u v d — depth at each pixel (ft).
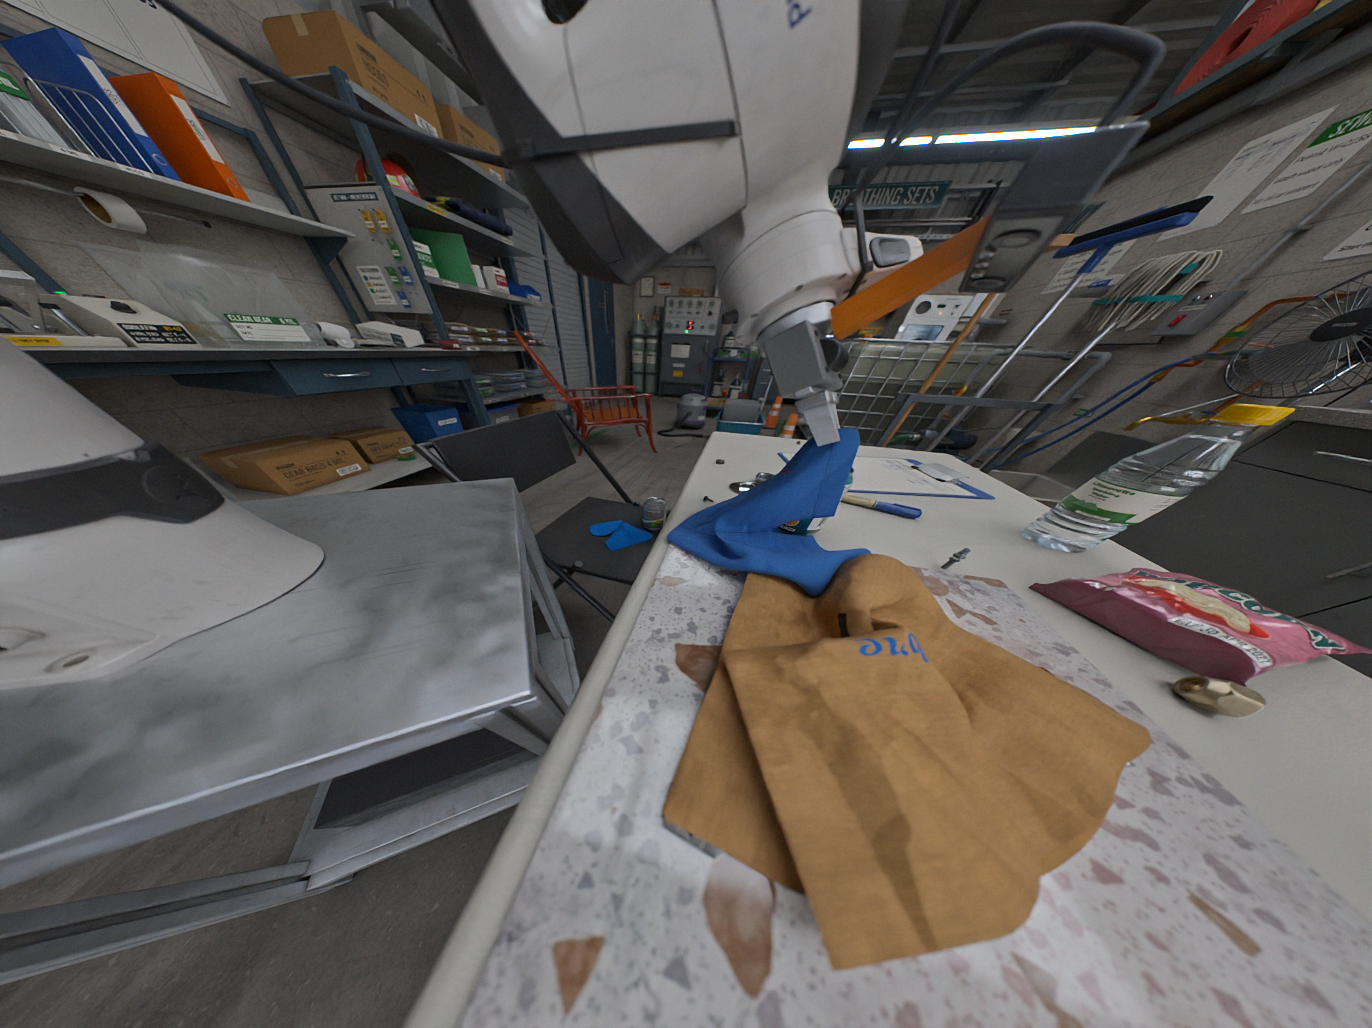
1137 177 6.042
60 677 0.559
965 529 1.359
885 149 0.525
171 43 3.403
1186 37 8.261
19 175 2.907
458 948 0.374
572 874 0.421
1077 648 0.811
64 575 0.527
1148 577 0.915
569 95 0.419
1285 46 4.259
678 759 0.544
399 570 0.878
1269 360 3.107
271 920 1.560
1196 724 0.650
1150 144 5.813
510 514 1.186
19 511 0.476
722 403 13.086
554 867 0.426
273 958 1.466
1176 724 0.648
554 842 0.447
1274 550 2.531
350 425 5.920
